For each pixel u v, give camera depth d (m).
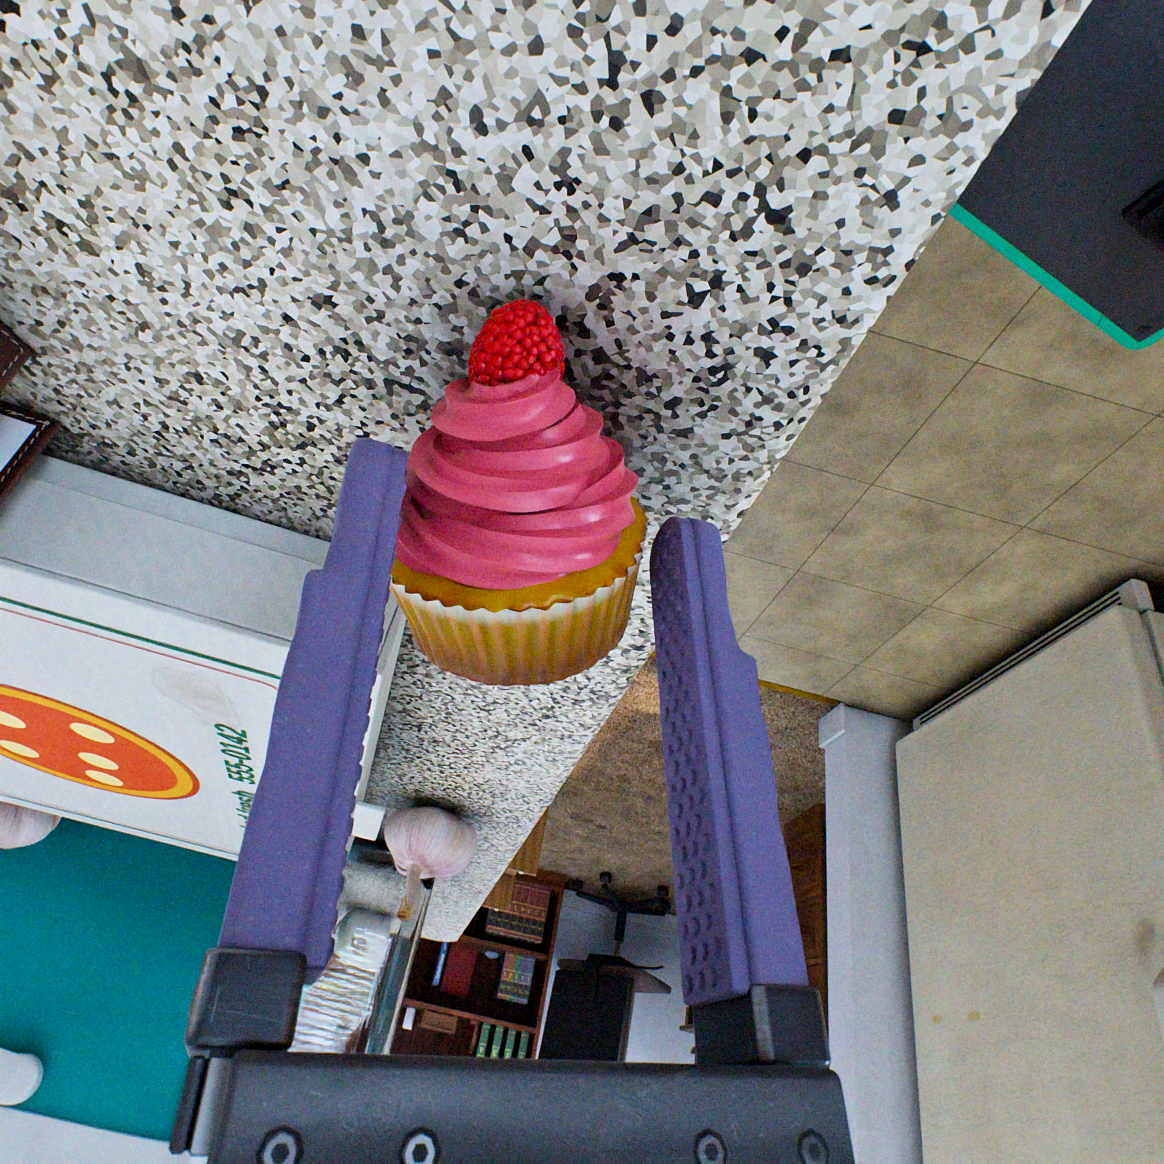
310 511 0.254
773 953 0.126
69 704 0.320
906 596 1.717
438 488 0.161
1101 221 0.777
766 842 0.138
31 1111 0.500
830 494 1.503
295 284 0.180
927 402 1.289
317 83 0.143
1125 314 0.850
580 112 0.138
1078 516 1.434
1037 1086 1.344
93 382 0.221
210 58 0.142
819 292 0.158
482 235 0.161
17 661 0.290
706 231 0.152
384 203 0.160
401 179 0.155
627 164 0.144
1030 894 1.476
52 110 0.156
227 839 0.478
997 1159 1.385
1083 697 1.479
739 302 0.163
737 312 0.165
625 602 0.180
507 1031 3.847
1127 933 1.255
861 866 1.915
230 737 0.315
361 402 0.208
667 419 0.193
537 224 0.157
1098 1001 1.273
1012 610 1.690
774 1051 0.116
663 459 0.205
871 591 1.725
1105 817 1.357
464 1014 3.787
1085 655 1.503
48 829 0.562
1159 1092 1.136
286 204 0.164
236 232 0.172
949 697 1.991
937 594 1.691
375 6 0.131
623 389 0.188
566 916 4.429
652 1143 0.097
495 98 0.139
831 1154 0.103
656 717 2.443
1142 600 1.489
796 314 0.163
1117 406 1.230
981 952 1.560
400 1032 3.950
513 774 0.420
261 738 0.310
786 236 0.150
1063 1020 1.329
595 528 0.162
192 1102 0.090
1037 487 1.395
